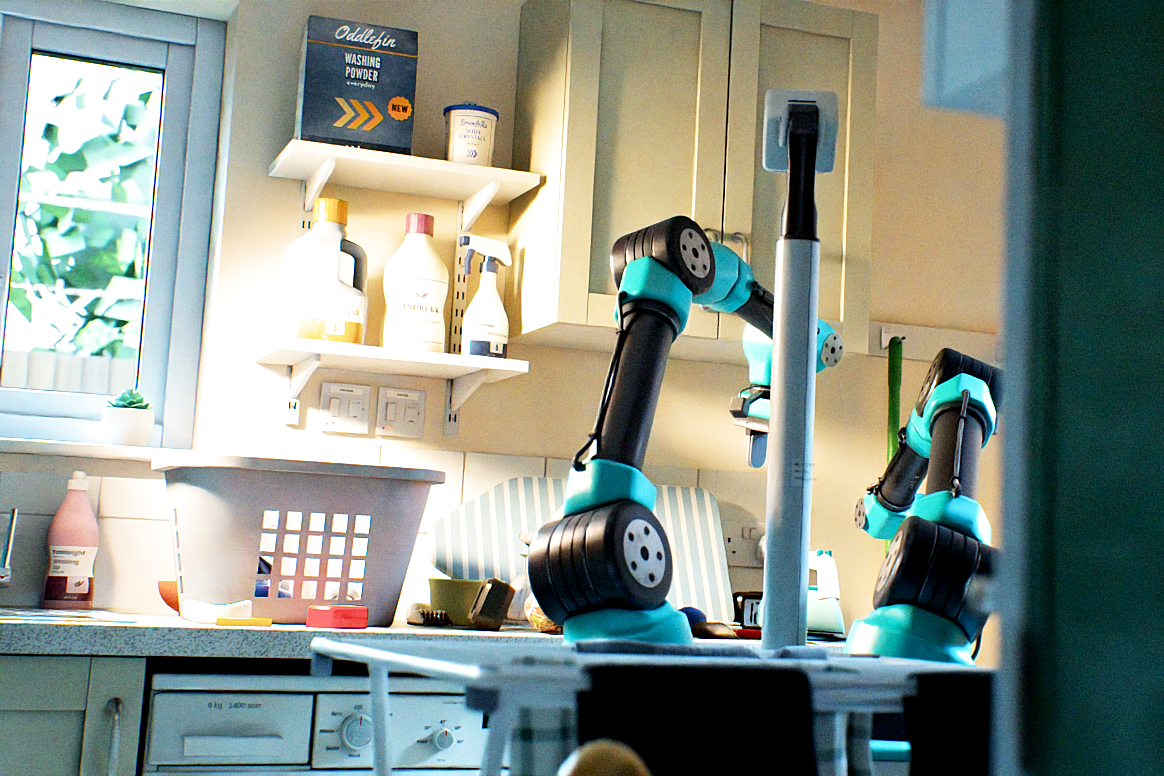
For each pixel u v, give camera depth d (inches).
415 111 127.63
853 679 50.08
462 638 99.73
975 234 145.53
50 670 92.48
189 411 124.20
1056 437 28.27
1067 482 27.88
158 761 94.09
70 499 113.08
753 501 134.35
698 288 90.62
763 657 67.40
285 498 102.39
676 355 131.22
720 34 124.40
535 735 53.48
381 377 124.36
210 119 127.15
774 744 48.27
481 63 130.07
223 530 101.38
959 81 35.65
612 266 91.40
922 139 144.55
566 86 119.83
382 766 60.08
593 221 119.25
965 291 144.51
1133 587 26.12
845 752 58.88
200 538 101.78
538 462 127.89
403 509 105.70
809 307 81.78
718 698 47.73
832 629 116.56
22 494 113.93
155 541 116.78
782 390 81.17
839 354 102.88
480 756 100.92
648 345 86.93
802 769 48.56
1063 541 27.82
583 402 130.16
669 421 132.72
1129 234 27.04
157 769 94.37
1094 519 27.14
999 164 147.26
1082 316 27.94
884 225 142.18
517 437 127.82
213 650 94.33
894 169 143.16
